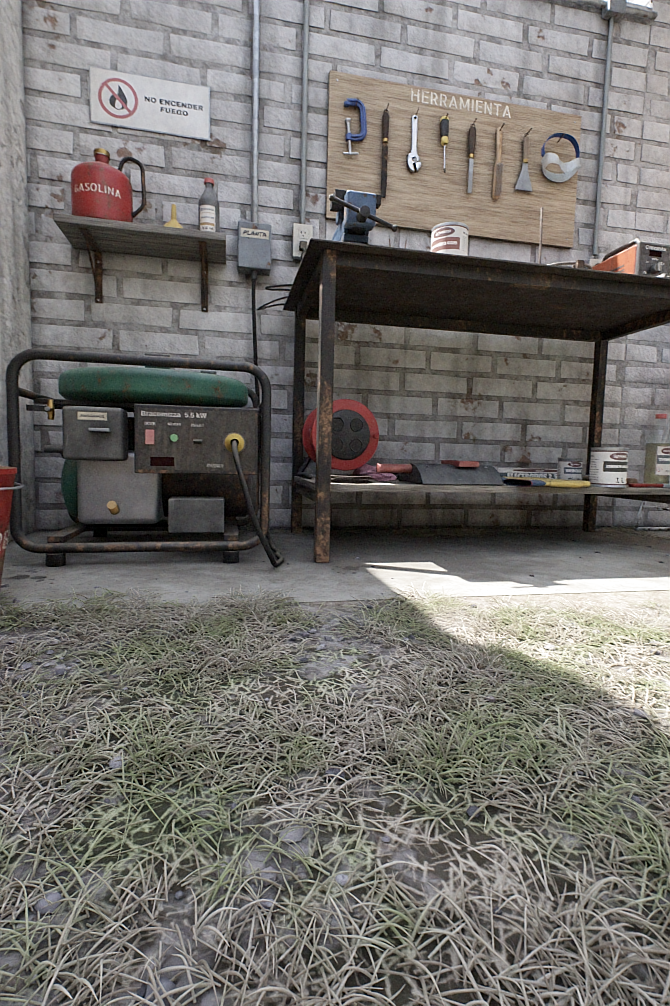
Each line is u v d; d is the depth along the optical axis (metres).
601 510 2.321
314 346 1.990
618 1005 0.280
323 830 0.409
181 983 0.290
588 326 2.060
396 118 1.962
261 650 0.778
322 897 0.347
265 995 0.280
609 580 1.298
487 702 0.630
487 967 0.303
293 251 1.910
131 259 1.831
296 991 0.287
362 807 0.430
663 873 0.374
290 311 1.965
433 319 1.982
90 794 0.445
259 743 0.518
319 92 1.916
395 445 2.092
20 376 1.686
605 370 2.150
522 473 1.955
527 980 0.292
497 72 2.048
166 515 1.568
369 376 2.046
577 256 2.188
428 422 2.114
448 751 0.506
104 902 0.340
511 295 1.696
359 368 2.039
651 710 0.609
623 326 2.019
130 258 1.830
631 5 2.141
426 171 2.003
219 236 1.678
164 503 1.514
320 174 1.941
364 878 0.361
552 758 0.516
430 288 1.645
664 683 0.700
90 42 1.753
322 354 1.371
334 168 1.930
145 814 0.422
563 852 0.393
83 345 1.822
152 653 0.757
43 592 1.060
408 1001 0.283
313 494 1.532
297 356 1.883
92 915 0.330
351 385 2.034
